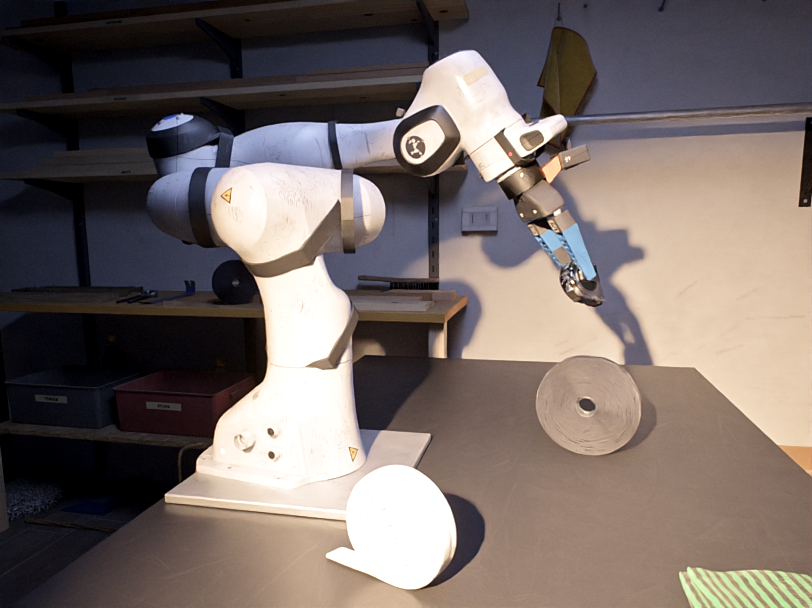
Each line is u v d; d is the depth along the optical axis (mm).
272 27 2036
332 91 1913
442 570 537
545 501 717
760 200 1861
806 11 1764
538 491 744
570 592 539
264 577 567
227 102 2065
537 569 575
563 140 865
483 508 700
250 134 993
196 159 942
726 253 1903
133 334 2467
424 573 530
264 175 673
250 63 2186
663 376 1305
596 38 1905
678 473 795
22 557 2031
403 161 883
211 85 2129
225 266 1866
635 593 537
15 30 2098
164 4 2232
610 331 2020
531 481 773
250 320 2304
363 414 1059
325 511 677
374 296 1908
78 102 2080
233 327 2354
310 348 745
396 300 1838
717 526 655
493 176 845
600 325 2025
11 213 2522
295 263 704
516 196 855
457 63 809
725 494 732
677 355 1981
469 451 879
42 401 2113
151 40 2166
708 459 841
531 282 2058
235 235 676
